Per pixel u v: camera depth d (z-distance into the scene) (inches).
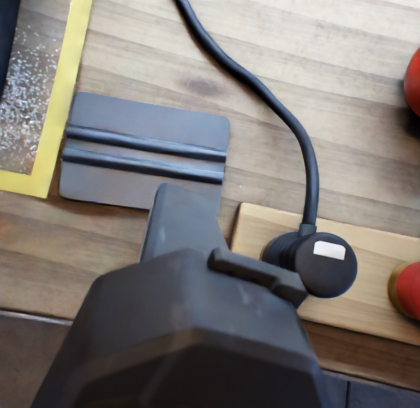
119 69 10.64
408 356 10.30
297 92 10.94
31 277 9.85
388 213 10.71
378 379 10.20
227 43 10.95
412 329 9.77
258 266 3.39
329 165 10.76
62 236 10.02
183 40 10.87
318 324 10.23
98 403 2.76
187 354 2.65
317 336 10.19
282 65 10.99
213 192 10.21
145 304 2.94
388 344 10.30
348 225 9.99
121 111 10.28
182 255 3.27
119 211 10.19
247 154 10.63
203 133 10.37
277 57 11.01
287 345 2.91
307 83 10.99
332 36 11.19
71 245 10.01
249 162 10.61
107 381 2.68
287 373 2.89
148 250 4.21
